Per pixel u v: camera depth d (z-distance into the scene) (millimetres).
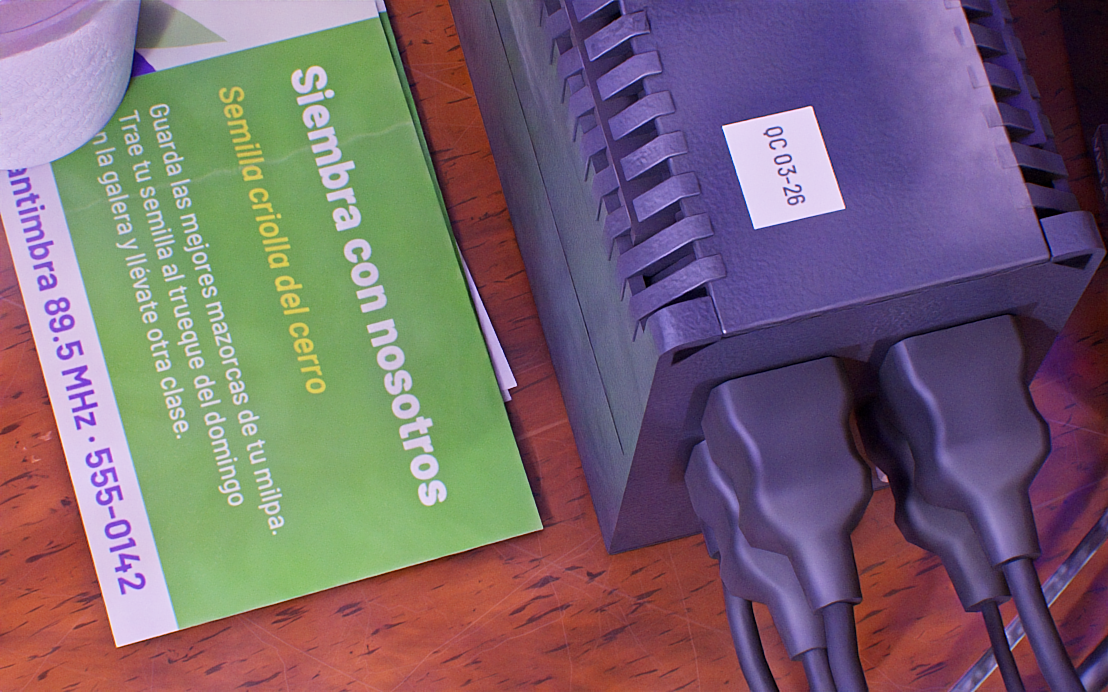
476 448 708
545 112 645
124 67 712
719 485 635
